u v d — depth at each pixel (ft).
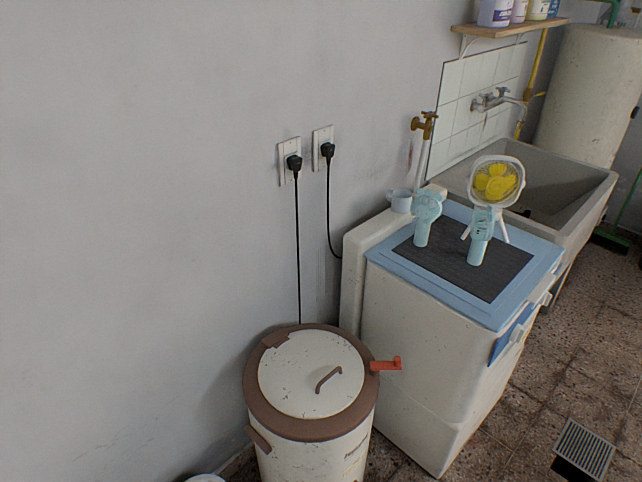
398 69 4.000
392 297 4.010
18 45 1.845
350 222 4.552
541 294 3.625
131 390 3.289
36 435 2.807
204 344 3.691
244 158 3.123
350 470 3.931
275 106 3.120
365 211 4.678
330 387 3.578
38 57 1.924
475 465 5.118
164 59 2.374
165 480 4.137
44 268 2.383
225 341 3.885
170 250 2.993
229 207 3.224
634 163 8.445
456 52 4.627
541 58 6.574
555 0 5.148
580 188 6.092
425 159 5.170
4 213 2.106
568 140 6.549
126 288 2.857
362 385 3.675
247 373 3.777
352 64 3.516
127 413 3.362
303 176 3.685
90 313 2.732
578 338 6.832
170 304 3.209
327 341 3.999
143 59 2.289
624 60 5.648
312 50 3.138
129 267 2.805
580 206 5.213
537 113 7.561
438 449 4.521
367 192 4.540
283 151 3.349
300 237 4.030
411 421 4.674
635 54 5.585
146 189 2.652
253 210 3.423
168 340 3.354
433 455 4.642
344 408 3.461
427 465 4.823
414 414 4.572
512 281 3.744
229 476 4.966
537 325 7.077
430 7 3.940
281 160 3.372
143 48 2.263
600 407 5.762
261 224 3.563
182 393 3.757
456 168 5.724
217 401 4.201
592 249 8.908
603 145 6.414
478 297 3.560
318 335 4.061
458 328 3.548
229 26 2.573
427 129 4.494
